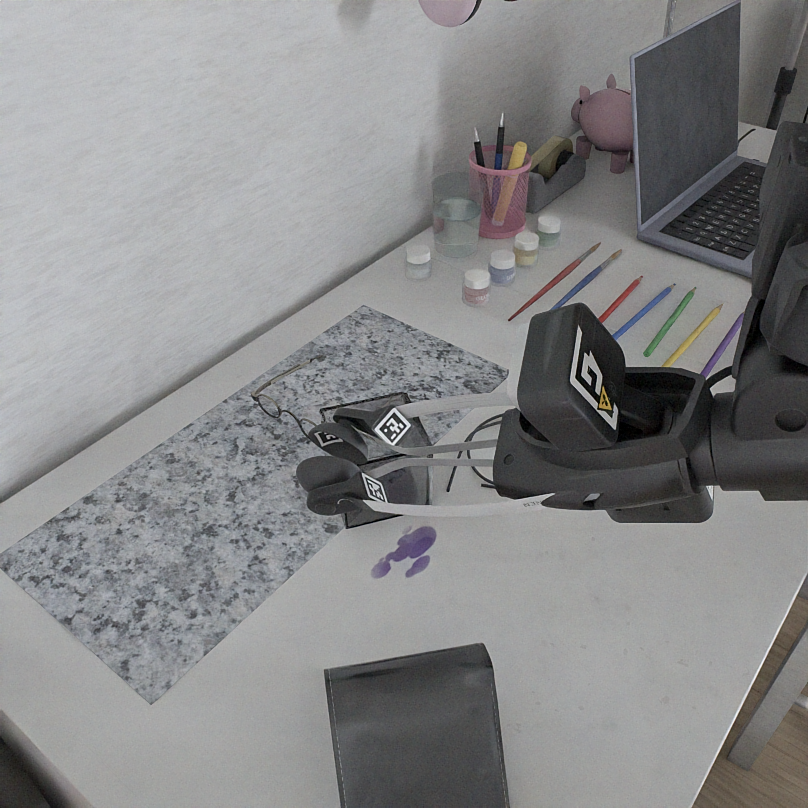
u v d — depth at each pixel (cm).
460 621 62.3
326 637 61.3
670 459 35.3
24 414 72.6
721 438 34.7
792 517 70.1
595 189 118.5
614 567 66.1
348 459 50.6
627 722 56.0
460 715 48.0
